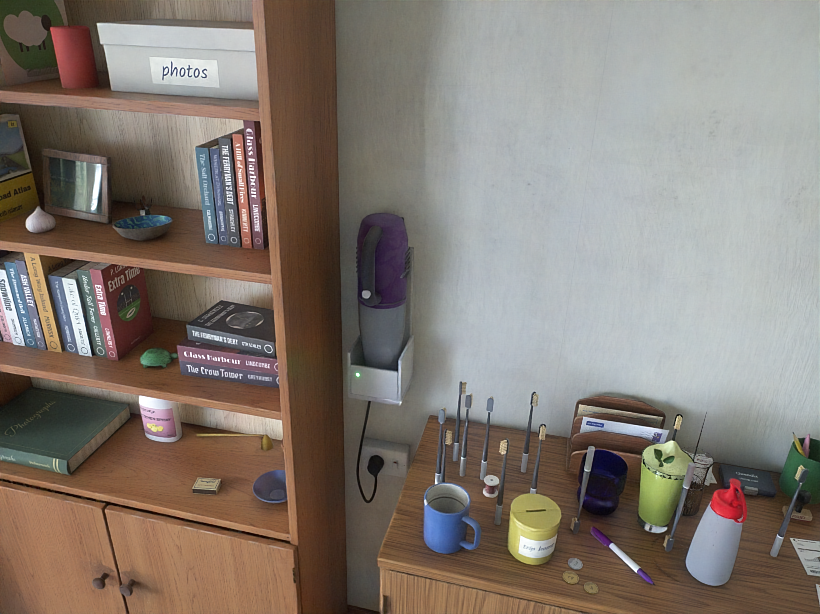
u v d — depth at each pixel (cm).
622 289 127.7
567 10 109.4
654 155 115.8
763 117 109.1
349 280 141.7
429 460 135.7
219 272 112.2
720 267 121.3
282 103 100.2
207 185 117.2
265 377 129.2
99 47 129.9
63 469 148.4
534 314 134.5
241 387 129.6
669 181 117.0
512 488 128.7
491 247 130.6
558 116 116.9
